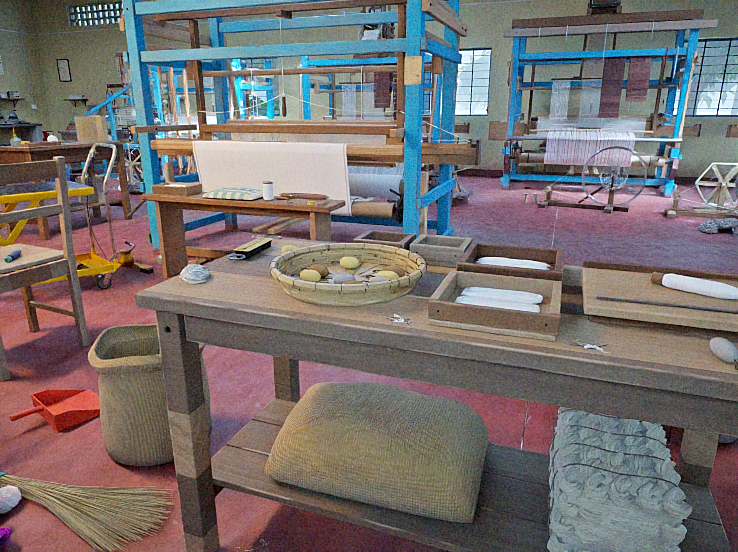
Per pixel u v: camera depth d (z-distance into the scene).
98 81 11.210
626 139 6.283
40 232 4.512
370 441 1.182
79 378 2.195
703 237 4.591
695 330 0.898
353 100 9.375
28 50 11.350
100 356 1.661
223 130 3.971
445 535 1.123
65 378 2.196
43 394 1.978
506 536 1.120
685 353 0.827
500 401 2.017
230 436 1.804
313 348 1.026
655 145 7.931
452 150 3.368
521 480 1.293
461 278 1.091
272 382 2.161
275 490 1.257
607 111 6.685
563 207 6.008
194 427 1.197
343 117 8.377
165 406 1.595
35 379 2.188
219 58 3.437
